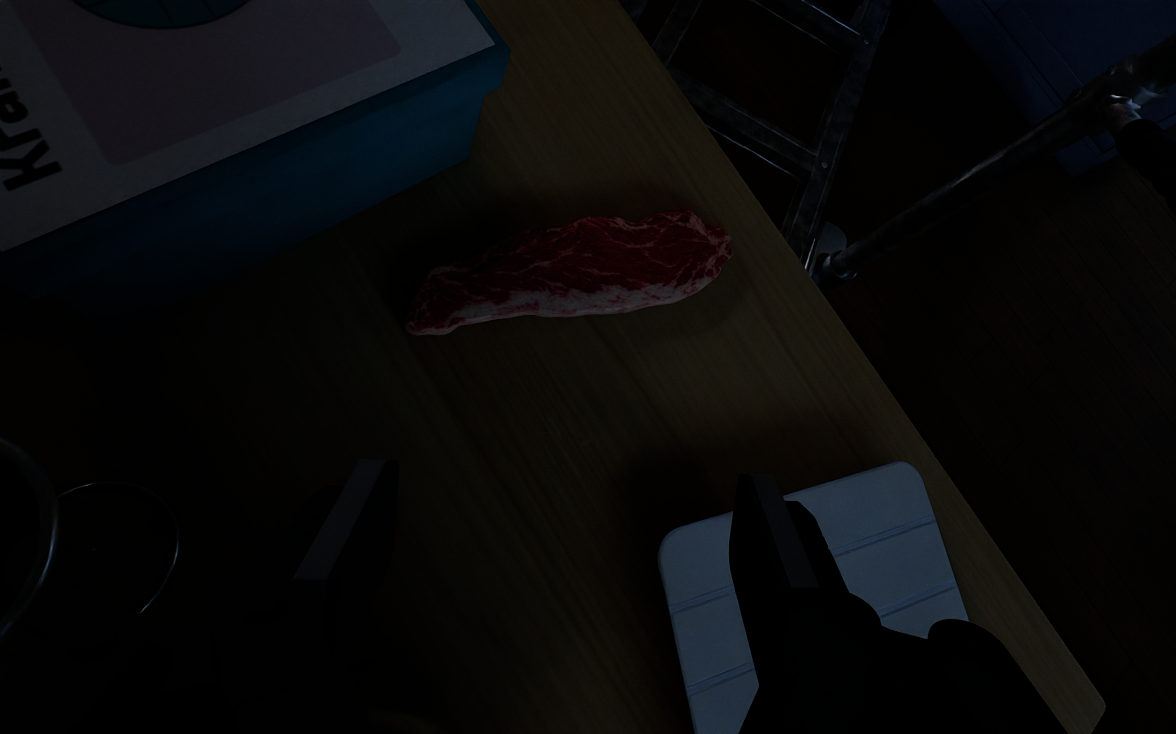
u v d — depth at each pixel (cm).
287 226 27.4
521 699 25.8
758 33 149.5
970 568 33.7
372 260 30.1
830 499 31.0
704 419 32.2
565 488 29.1
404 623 25.6
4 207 19.2
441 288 29.7
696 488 30.9
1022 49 161.6
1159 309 157.6
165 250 23.3
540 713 25.9
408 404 28.4
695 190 36.8
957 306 138.9
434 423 28.4
